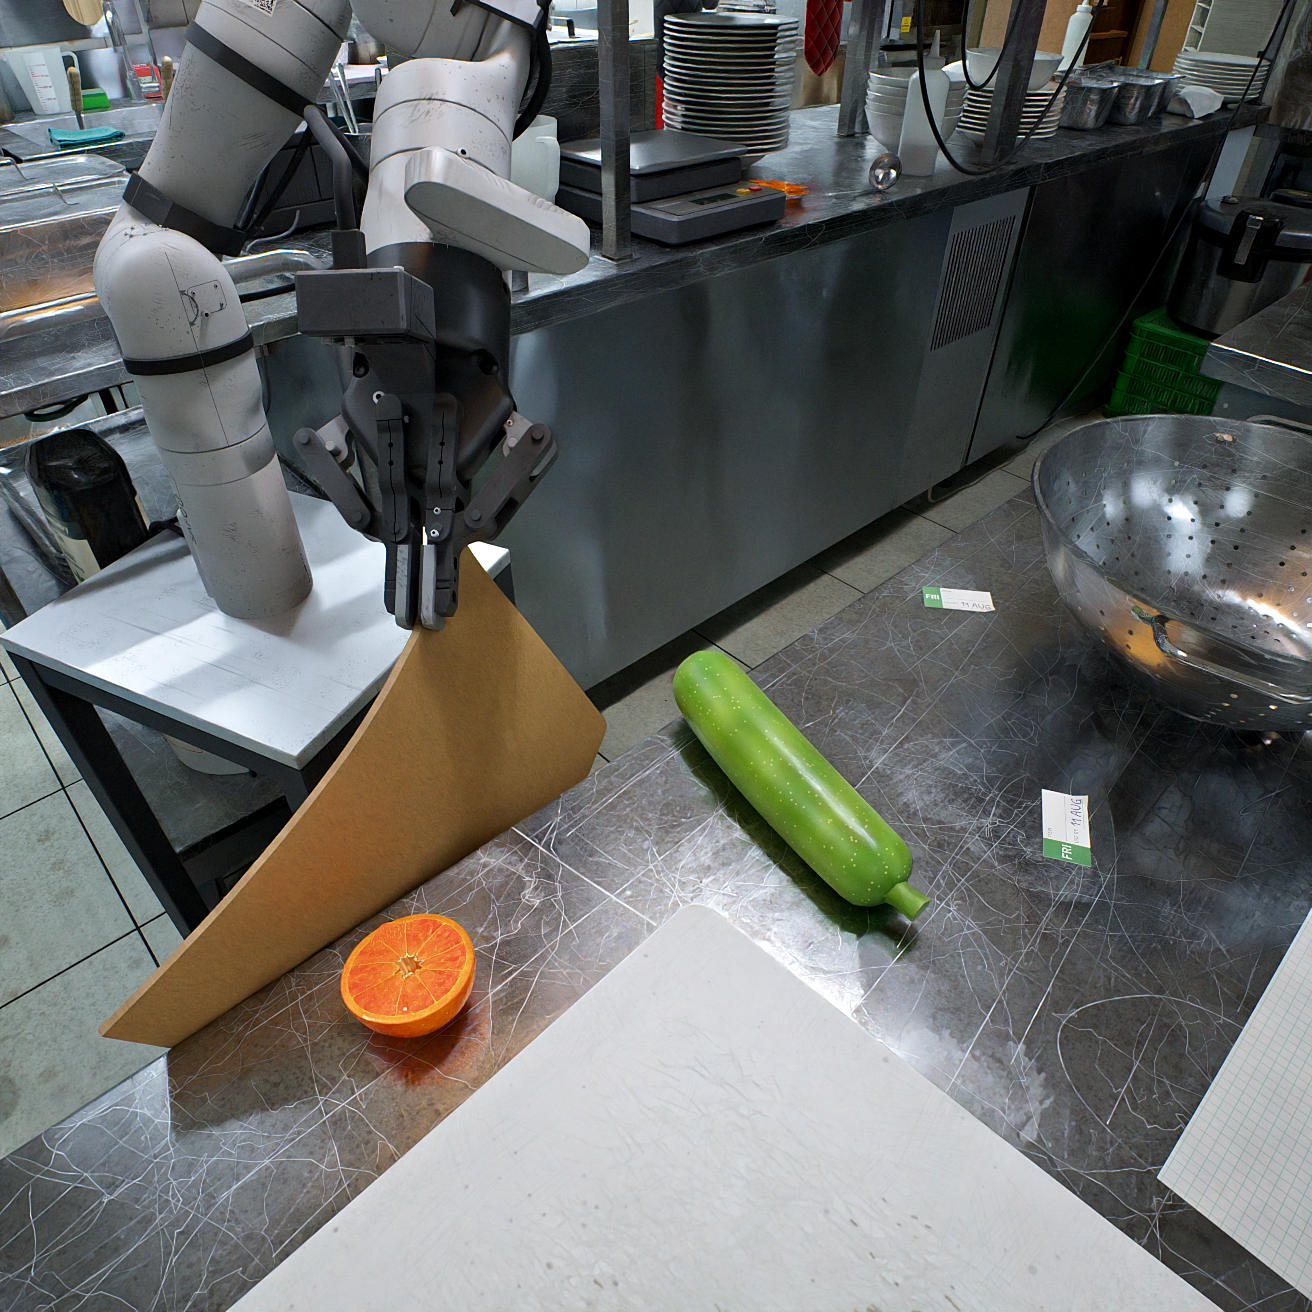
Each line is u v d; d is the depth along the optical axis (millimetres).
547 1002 410
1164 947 432
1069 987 416
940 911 448
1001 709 562
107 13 2133
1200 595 627
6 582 898
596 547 1479
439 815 464
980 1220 327
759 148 1635
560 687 554
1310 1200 343
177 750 1335
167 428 689
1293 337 1078
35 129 2229
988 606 644
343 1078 381
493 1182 337
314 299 327
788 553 1919
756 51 1562
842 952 431
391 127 412
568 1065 373
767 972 406
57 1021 1270
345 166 331
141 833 979
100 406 2237
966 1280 312
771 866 469
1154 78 2227
